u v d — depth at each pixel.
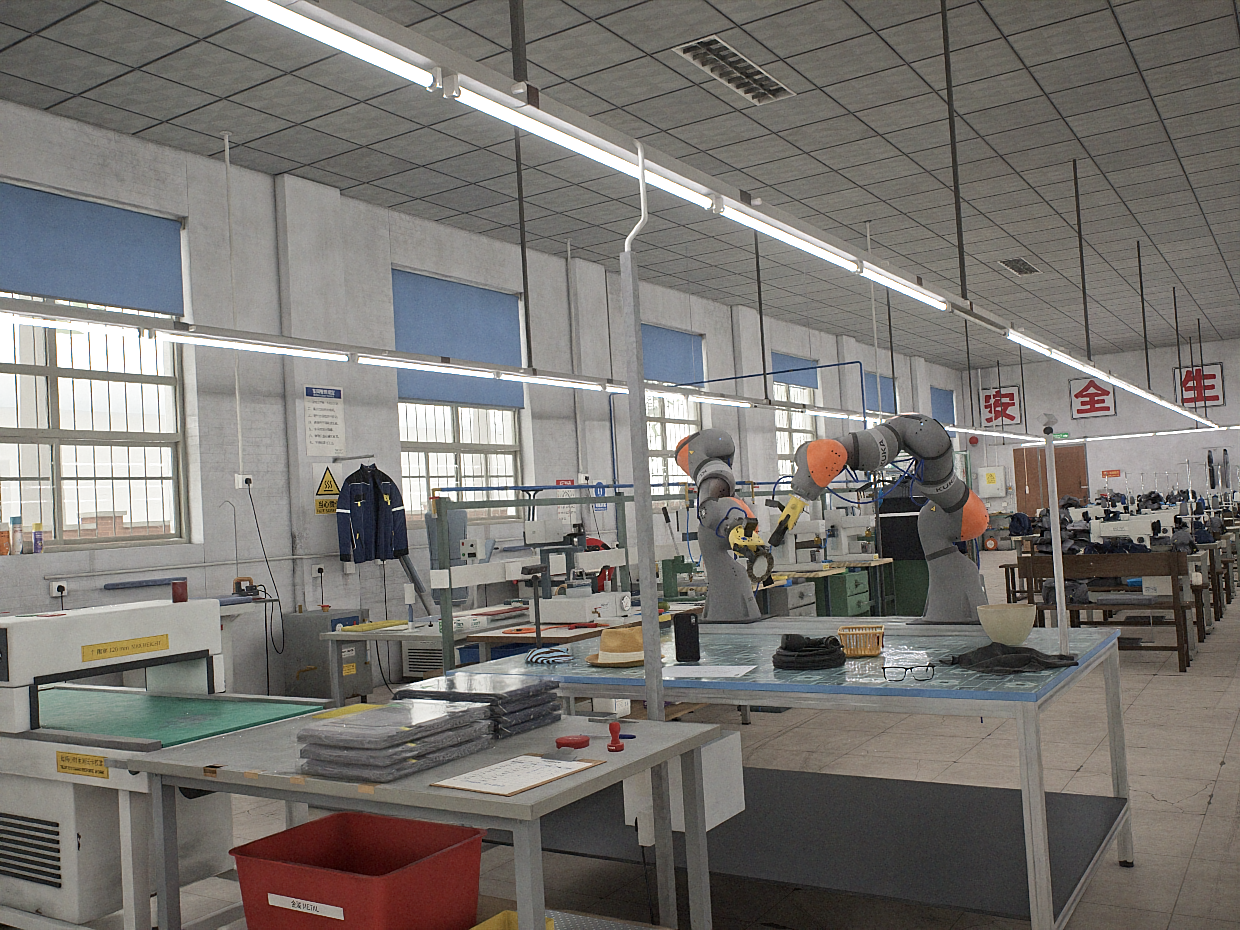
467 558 8.709
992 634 3.498
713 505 3.788
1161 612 10.799
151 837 3.359
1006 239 11.994
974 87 7.439
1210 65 7.297
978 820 3.529
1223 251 13.318
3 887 3.364
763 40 6.484
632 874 3.914
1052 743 5.536
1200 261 13.846
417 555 9.439
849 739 5.910
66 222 7.014
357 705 3.399
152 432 7.538
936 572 3.874
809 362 17.279
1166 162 9.457
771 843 3.419
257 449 8.091
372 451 9.075
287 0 2.014
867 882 3.020
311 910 2.742
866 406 19.344
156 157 7.544
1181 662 7.365
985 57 6.936
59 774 3.094
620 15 6.048
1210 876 3.554
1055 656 3.119
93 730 3.200
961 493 3.781
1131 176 9.824
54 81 6.464
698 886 2.731
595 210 9.885
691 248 11.541
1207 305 17.394
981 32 6.556
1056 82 7.437
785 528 3.507
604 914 3.539
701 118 7.718
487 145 8.008
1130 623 9.023
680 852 3.383
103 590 6.997
